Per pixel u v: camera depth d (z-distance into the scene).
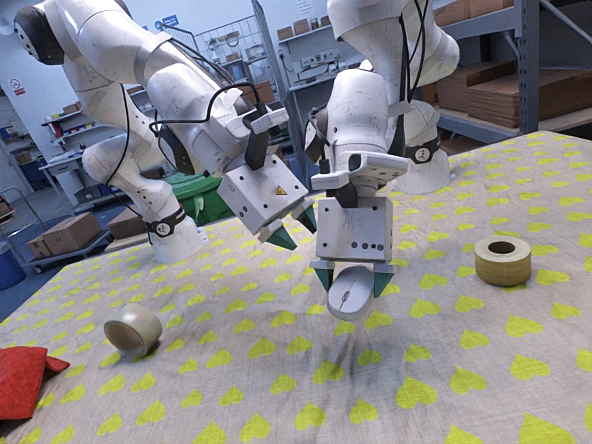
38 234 5.088
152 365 0.626
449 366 0.453
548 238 0.628
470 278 0.593
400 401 0.429
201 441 0.458
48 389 0.649
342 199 0.456
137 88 4.872
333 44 4.913
